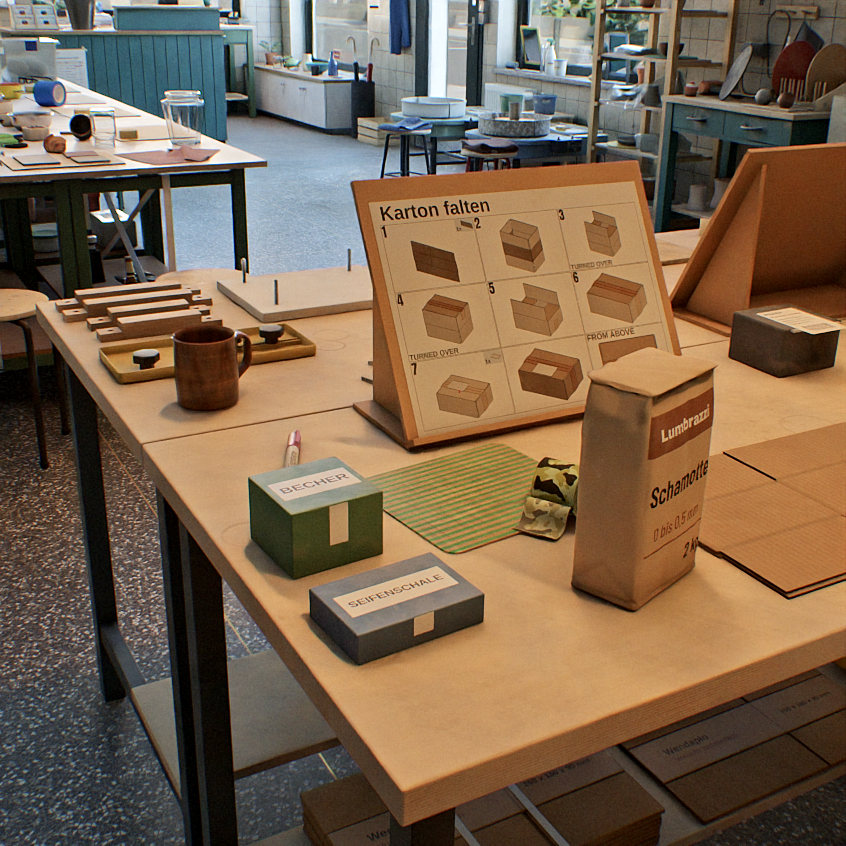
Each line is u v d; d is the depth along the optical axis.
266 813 1.865
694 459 0.999
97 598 2.057
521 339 1.420
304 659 0.918
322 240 6.008
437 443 1.344
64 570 2.613
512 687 0.887
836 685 1.896
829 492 1.229
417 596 0.958
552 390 1.430
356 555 1.070
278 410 1.447
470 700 0.869
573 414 1.435
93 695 2.161
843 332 1.838
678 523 1.007
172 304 1.806
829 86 5.359
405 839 0.862
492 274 1.415
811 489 1.236
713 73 6.278
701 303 1.880
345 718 0.850
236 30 10.861
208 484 1.230
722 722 1.793
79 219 3.402
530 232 1.452
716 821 1.591
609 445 0.957
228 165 3.522
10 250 4.519
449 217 1.399
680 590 1.036
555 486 1.152
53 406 3.605
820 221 1.923
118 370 1.571
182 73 9.092
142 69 8.924
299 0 11.488
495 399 1.389
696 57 6.118
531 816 1.501
